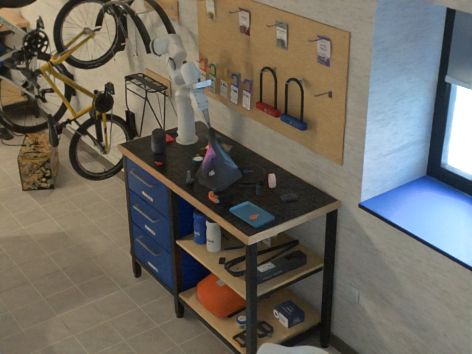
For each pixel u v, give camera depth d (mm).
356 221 3499
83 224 5095
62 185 5602
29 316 4211
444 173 3560
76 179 5685
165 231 3985
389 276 3416
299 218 3397
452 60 3300
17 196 5460
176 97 4000
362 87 3203
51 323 4153
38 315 4218
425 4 3181
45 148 5555
